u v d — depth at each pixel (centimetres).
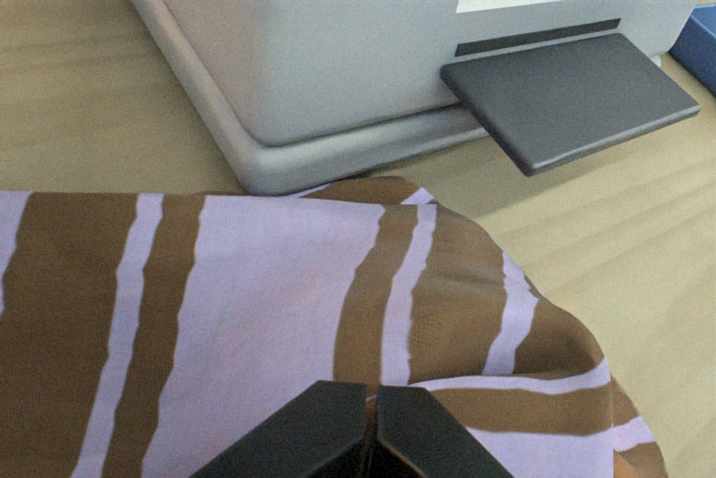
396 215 18.9
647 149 30.8
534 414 13.4
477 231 19.2
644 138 31.4
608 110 22.1
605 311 22.7
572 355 15.0
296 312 14.5
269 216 18.2
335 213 18.7
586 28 24.8
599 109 21.9
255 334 14.6
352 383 11.8
